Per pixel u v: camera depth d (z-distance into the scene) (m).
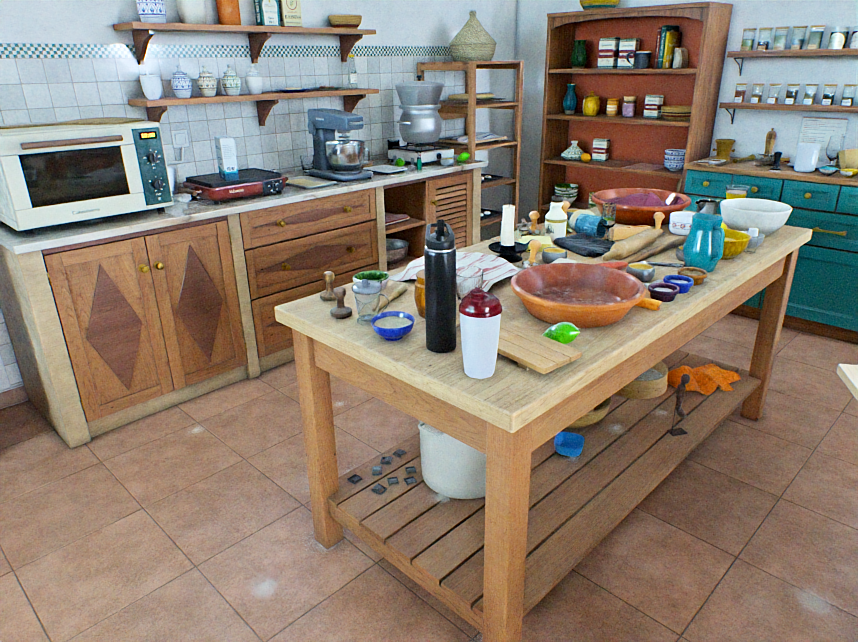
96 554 2.044
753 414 2.722
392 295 1.785
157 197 2.668
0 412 2.886
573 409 1.487
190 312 2.823
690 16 3.602
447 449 1.895
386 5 3.873
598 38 4.335
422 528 1.842
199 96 3.133
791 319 3.622
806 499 2.245
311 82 3.634
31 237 2.344
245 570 1.968
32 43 2.649
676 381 2.589
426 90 3.681
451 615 1.797
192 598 1.870
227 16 3.042
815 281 3.429
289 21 3.297
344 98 3.813
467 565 1.706
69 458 2.542
